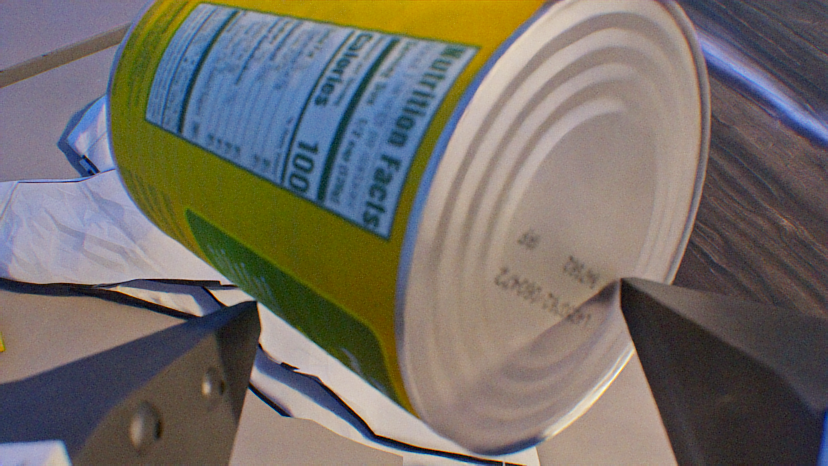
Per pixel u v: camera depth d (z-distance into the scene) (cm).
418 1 9.6
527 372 10.7
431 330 8.6
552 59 8.5
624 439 46.2
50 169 67.2
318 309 9.8
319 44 10.0
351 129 8.8
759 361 6.7
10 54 79.7
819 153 59.6
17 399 7.1
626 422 46.9
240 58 11.1
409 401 9.0
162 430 7.3
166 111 12.4
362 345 9.2
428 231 7.9
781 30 70.0
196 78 11.8
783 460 6.3
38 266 56.3
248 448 48.1
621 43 9.4
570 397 12.0
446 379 9.2
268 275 10.8
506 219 8.9
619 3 9.1
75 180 62.1
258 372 51.5
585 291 11.0
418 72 8.4
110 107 14.4
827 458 5.6
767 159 59.7
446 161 7.8
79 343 54.6
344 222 8.7
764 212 56.3
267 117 10.1
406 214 7.8
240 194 10.6
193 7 13.1
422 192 7.7
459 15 8.8
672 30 10.3
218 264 12.9
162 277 53.2
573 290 10.7
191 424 8.5
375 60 9.0
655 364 10.0
